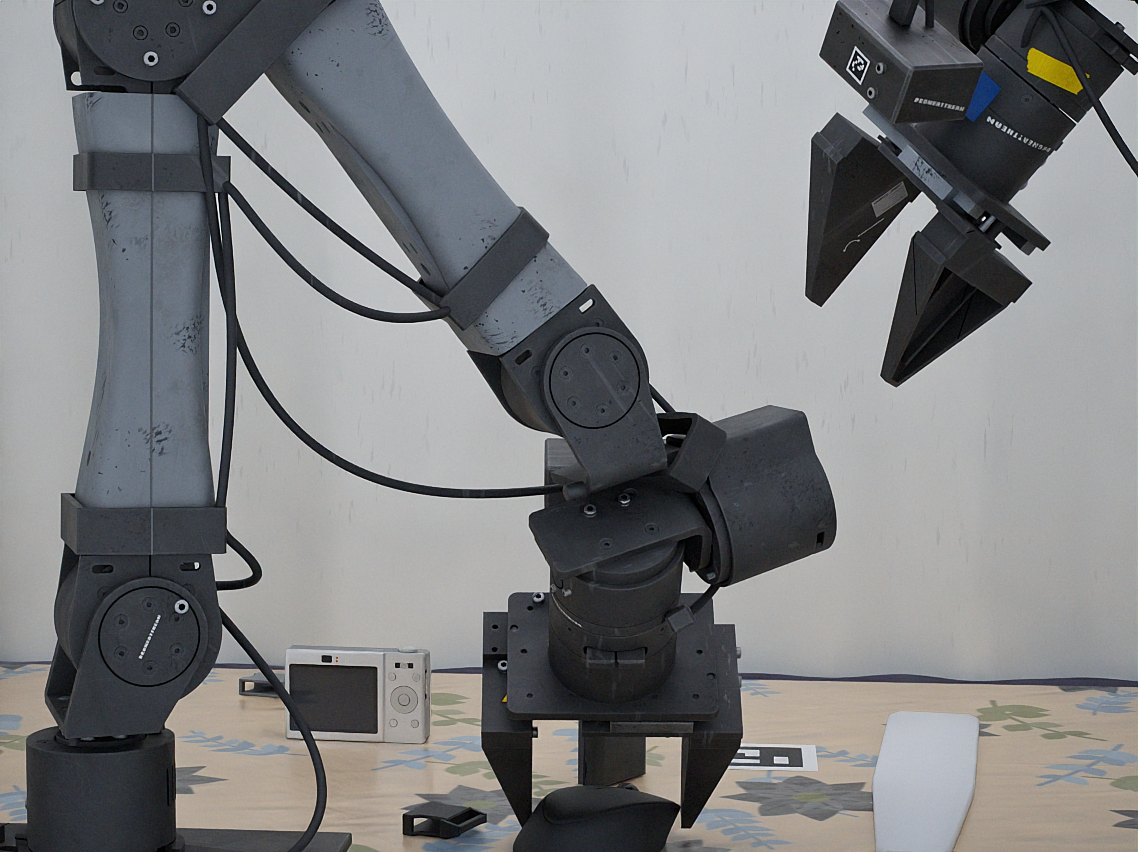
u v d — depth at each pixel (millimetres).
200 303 1011
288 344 1643
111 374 995
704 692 1144
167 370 996
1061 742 1441
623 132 1607
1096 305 1616
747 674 1738
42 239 1657
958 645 1630
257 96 1632
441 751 1409
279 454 1653
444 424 1648
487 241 1038
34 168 1652
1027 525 1627
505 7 1625
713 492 1089
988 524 1620
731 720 1152
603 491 1094
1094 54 1166
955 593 1628
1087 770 1369
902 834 1197
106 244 996
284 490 1655
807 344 1619
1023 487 1624
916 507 1637
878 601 1643
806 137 1607
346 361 1633
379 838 1213
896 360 1217
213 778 1338
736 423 1115
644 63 1602
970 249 1164
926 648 1644
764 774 1356
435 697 1564
